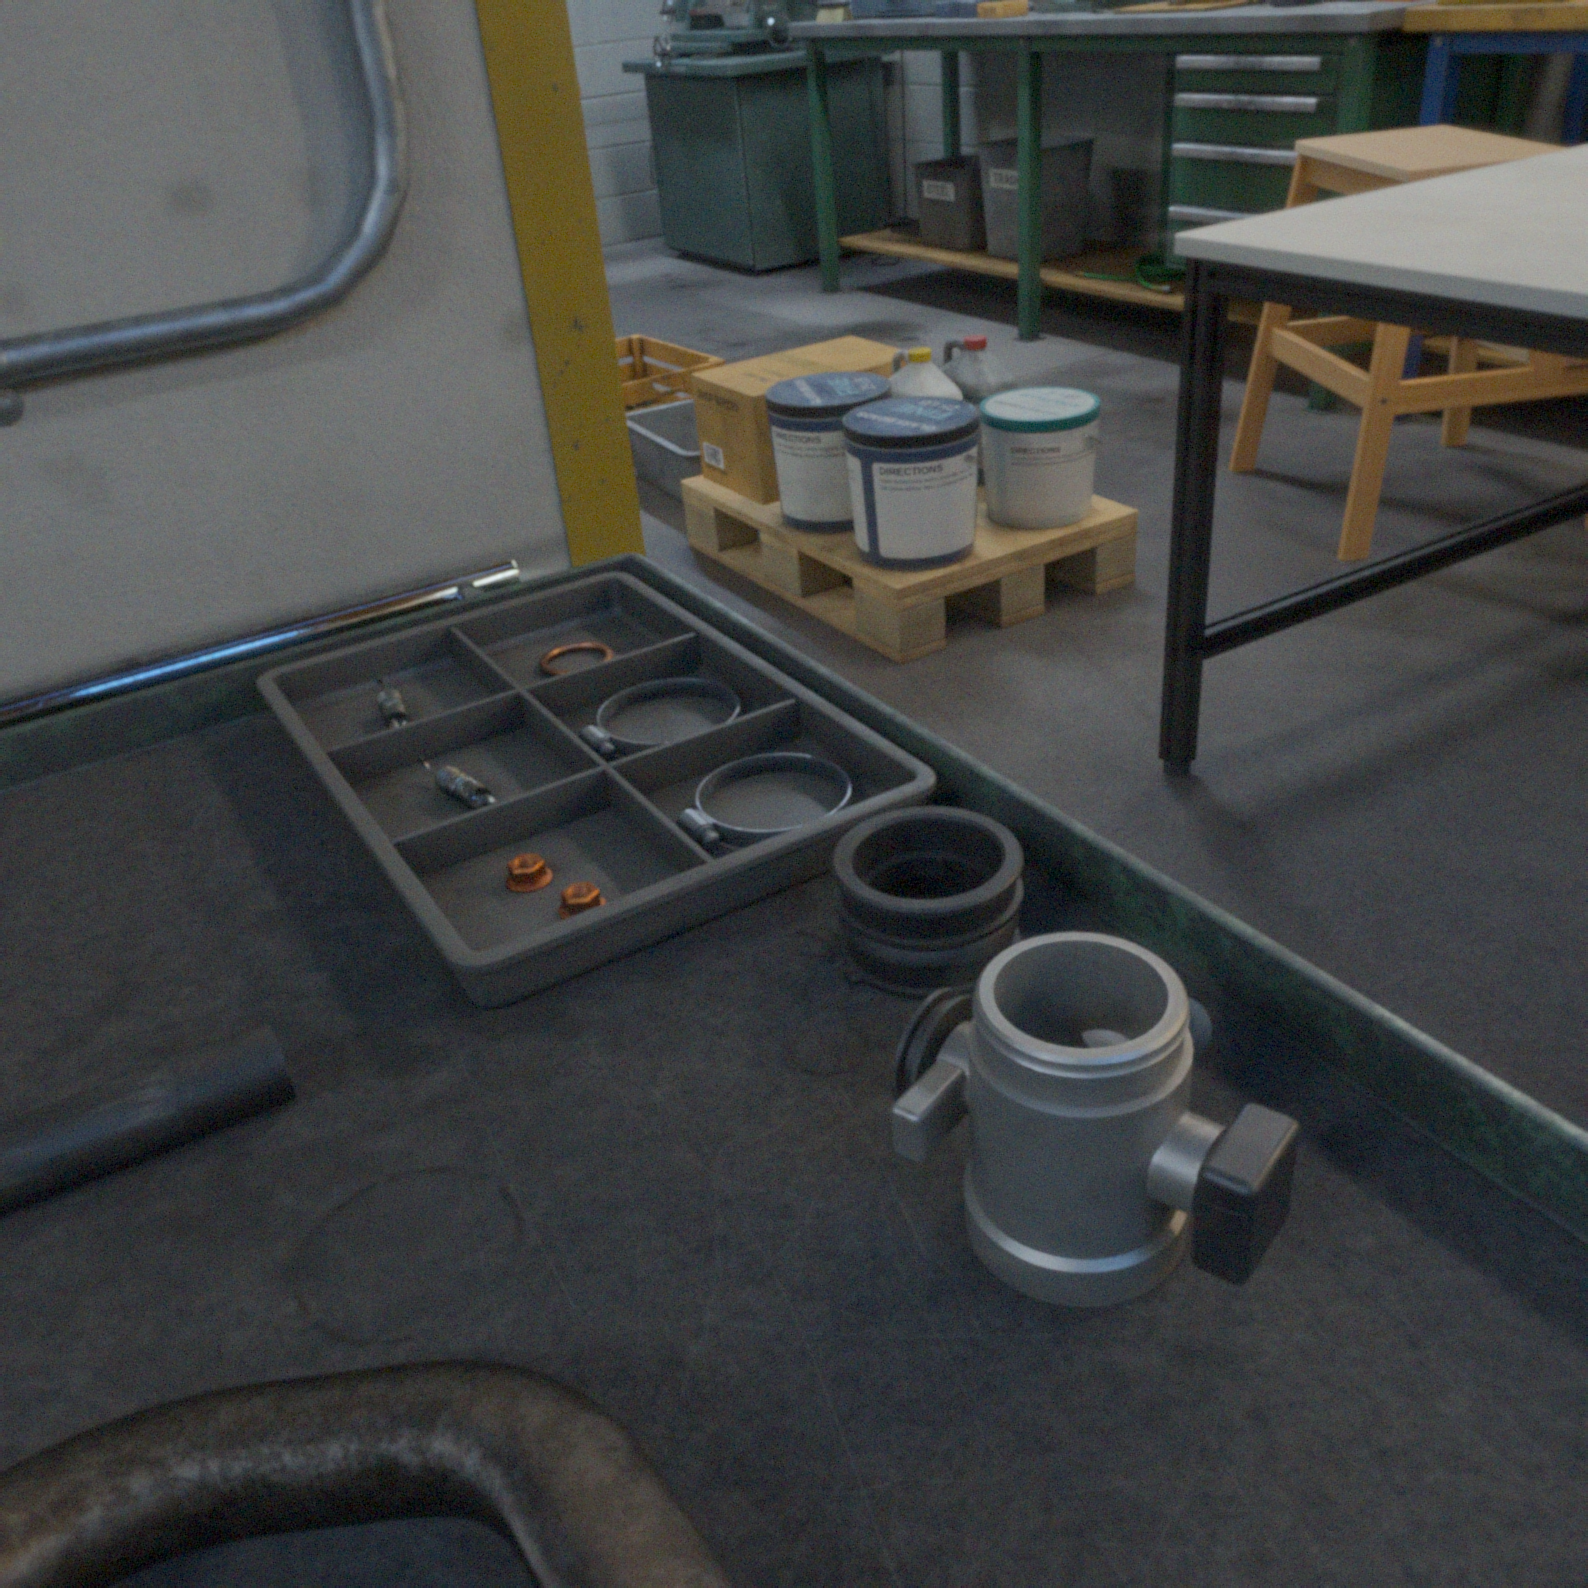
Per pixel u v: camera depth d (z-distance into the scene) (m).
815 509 2.659
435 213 0.707
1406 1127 0.386
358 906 0.521
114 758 0.642
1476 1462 0.302
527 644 0.703
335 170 0.676
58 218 0.626
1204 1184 0.312
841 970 0.465
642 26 6.235
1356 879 1.843
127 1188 0.405
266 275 0.678
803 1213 0.377
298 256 0.682
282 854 0.557
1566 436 3.243
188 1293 0.370
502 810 0.534
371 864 0.545
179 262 0.657
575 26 6.089
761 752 0.588
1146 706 2.295
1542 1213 0.358
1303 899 1.815
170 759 0.636
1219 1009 0.433
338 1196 0.396
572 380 0.777
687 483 3.009
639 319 5.129
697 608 0.687
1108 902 0.476
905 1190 0.381
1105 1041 0.357
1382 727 2.175
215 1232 0.388
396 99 0.661
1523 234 1.576
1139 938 0.467
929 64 5.380
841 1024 0.442
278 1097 0.421
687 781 0.573
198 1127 0.411
